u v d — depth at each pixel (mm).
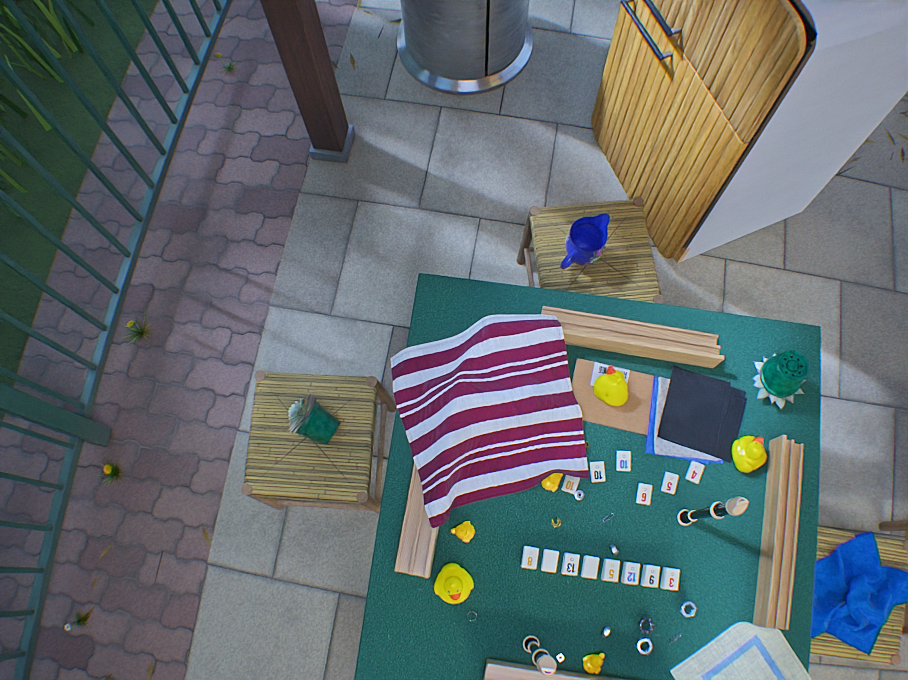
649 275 1880
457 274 2270
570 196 2346
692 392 1492
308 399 1722
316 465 1746
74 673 1927
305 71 1939
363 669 1353
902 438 2110
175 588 2002
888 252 2289
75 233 2327
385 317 2232
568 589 1395
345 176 2372
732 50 1449
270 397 1794
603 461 1466
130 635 1962
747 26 1364
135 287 2268
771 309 2233
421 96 2460
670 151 1920
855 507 2053
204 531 2047
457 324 1551
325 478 1737
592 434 1482
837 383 2163
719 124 1625
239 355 2200
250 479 1737
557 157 2387
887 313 2227
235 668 1940
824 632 1619
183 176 2381
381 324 2226
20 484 2086
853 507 2053
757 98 1440
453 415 1421
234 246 2304
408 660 1358
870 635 1611
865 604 1590
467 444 1442
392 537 1426
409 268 2277
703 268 2273
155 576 2012
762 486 1447
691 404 1484
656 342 1501
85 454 2113
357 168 2380
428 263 2281
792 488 1433
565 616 1380
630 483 1453
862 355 2188
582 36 2533
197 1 2605
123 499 2075
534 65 2495
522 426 1452
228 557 2029
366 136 2415
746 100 1481
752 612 1376
